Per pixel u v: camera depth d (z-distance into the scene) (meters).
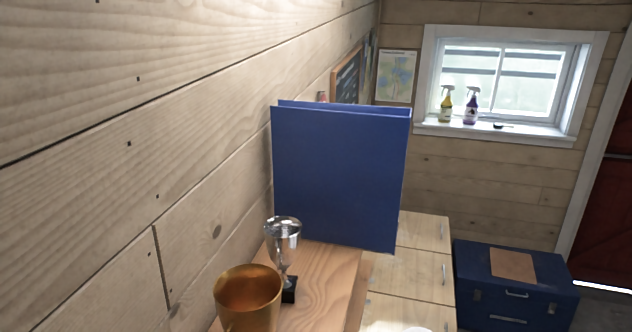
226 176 0.683
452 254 2.940
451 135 2.767
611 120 2.494
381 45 2.648
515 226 2.944
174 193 0.537
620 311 2.943
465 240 2.955
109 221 0.424
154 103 0.474
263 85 0.798
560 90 2.630
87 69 0.372
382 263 2.141
